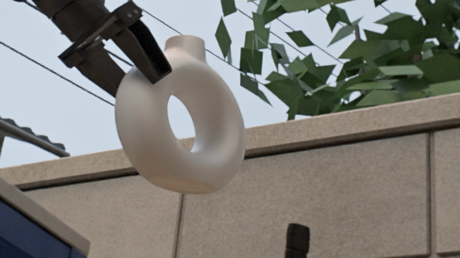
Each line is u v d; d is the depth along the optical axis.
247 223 1.592
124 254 1.690
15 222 0.855
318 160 1.582
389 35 3.761
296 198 1.568
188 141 1.725
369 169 1.526
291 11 3.841
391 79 3.820
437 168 1.466
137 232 1.699
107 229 1.737
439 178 1.456
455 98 1.496
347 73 3.765
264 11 4.445
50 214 0.907
